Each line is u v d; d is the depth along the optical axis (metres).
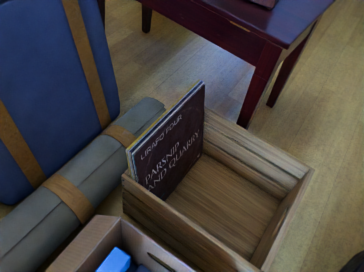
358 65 1.579
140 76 1.340
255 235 0.936
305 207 1.040
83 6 0.851
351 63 1.582
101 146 0.920
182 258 0.891
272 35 0.775
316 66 1.532
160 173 0.857
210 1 0.840
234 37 0.853
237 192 1.020
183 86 1.332
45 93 0.852
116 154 0.922
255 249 0.910
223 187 1.025
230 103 1.302
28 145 0.870
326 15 1.857
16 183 0.882
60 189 0.817
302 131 1.252
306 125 1.275
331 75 1.501
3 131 0.781
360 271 0.659
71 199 0.813
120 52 1.423
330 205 1.056
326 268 0.922
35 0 0.731
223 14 0.825
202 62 1.447
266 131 1.229
